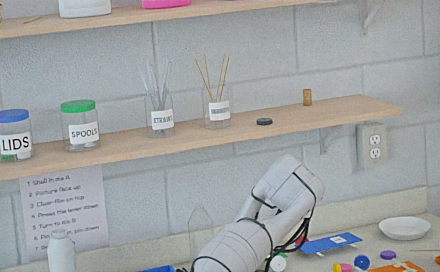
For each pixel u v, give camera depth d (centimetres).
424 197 265.4
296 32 247.2
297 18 246.3
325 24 249.4
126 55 231.5
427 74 263.4
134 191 238.3
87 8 209.8
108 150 215.4
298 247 171.5
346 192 260.5
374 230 255.6
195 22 236.4
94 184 234.0
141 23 231.4
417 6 258.5
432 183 270.2
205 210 246.2
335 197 259.5
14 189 227.2
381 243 245.8
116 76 231.5
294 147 252.5
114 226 238.0
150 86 235.0
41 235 231.3
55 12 223.5
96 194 234.6
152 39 233.4
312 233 254.4
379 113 234.0
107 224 237.2
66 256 218.7
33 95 225.0
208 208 246.4
